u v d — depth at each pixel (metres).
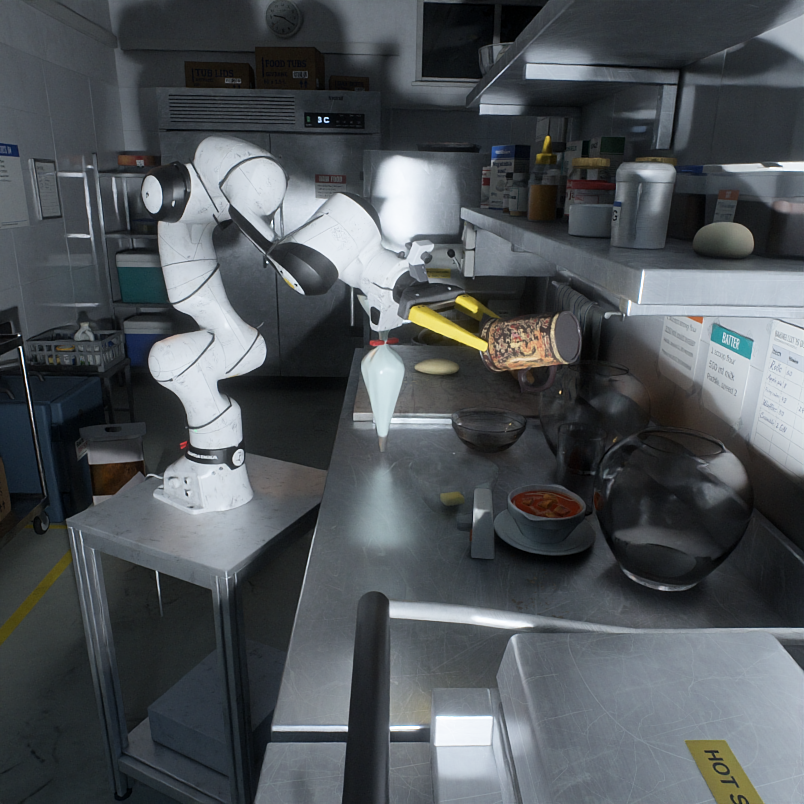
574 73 1.310
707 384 1.190
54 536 2.821
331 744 0.702
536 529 1.065
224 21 4.705
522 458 1.449
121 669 2.065
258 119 4.184
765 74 1.020
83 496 2.967
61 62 3.992
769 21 0.953
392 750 0.696
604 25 0.983
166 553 1.277
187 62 4.350
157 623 2.286
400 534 1.123
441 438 1.552
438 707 0.612
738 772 0.449
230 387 4.901
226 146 1.162
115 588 2.475
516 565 1.040
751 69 1.059
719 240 0.716
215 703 1.608
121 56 4.759
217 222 1.320
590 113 1.926
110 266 4.735
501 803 0.557
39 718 1.871
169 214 1.224
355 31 4.748
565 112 1.998
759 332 1.031
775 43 0.997
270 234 1.069
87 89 4.320
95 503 3.014
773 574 0.948
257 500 1.490
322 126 4.203
